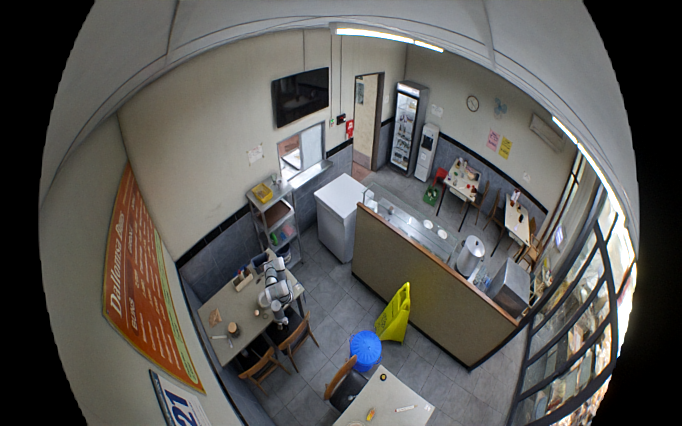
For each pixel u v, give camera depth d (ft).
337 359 7.786
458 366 7.074
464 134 12.582
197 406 2.018
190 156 5.453
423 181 15.729
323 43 7.617
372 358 6.598
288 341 5.929
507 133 9.824
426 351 7.798
